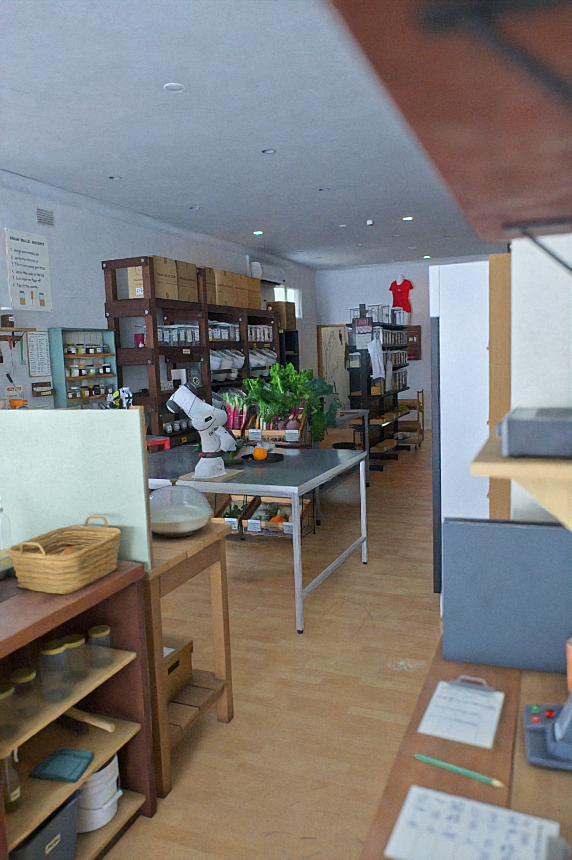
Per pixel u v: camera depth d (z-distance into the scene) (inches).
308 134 188.93
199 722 109.42
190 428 290.75
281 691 118.44
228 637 108.33
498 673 53.82
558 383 59.56
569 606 52.56
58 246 241.72
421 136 16.85
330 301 502.01
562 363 59.23
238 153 204.19
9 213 219.75
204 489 148.69
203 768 97.15
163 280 267.71
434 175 239.14
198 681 107.61
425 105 14.71
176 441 277.34
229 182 237.94
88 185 234.68
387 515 241.33
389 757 98.07
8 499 93.85
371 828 36.92
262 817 86.39
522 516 62.21
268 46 133.98
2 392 217.63
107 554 79.52
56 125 174.05
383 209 293.70
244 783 93.39
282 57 139.20
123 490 85.61
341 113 173.27
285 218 305.09
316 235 352.52
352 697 115.46
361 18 10.75
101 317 265.20
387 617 149.38
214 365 306.24
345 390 581.75
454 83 13.54
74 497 89.00
